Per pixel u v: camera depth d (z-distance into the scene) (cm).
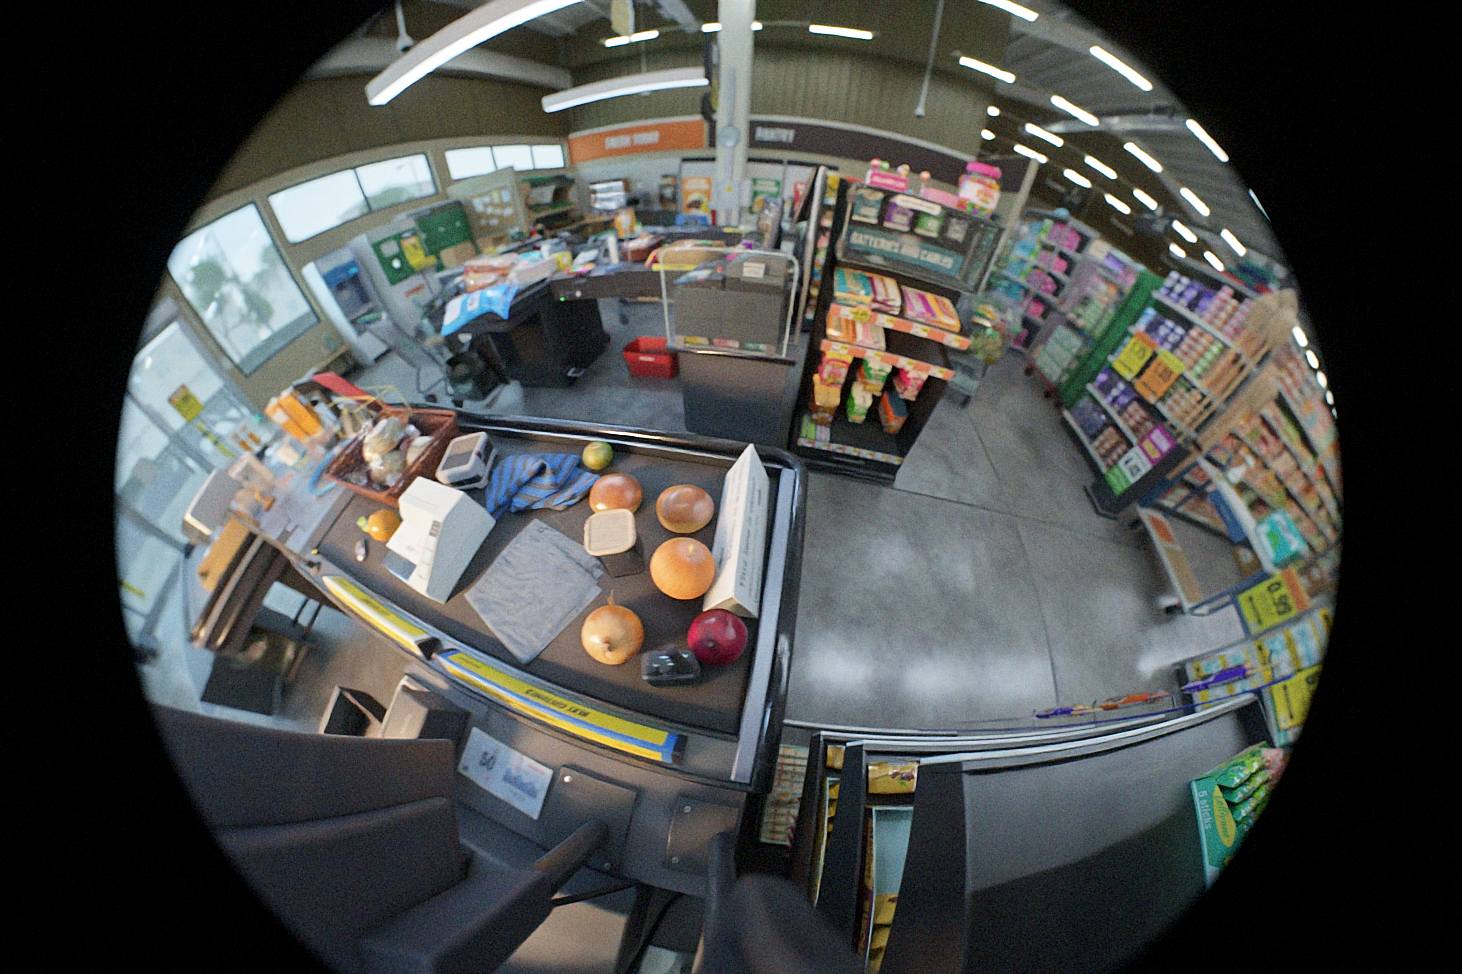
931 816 13.1
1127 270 192.1
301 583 62.7
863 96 360.0
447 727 29.0
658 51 319.3
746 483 48.6
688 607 46.0
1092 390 197.8
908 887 11.3
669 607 45.9
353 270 221.0
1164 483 132.0
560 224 574.3
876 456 162.3
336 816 6.6
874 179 74.4
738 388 151.2
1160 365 119.8
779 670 38.8
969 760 13.0
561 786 29.6
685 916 29.7
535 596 45.1
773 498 58.6
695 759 32.9
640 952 19.3
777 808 60.8
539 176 465.6
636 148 526.0
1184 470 112.1
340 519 51.3
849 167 505.9
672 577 40.6
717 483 60.3
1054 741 22.9
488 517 50.9
